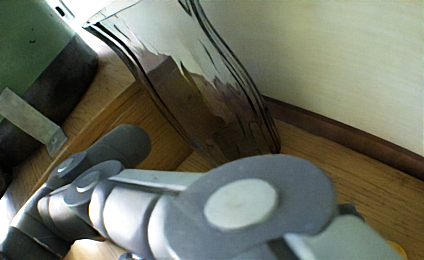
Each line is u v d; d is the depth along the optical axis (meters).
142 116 0.205
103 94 0.188
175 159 0.262
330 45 0.134
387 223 0.155
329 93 0.181
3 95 0.126
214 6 0.164
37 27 0.140
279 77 0.208
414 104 0.120
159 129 0.226
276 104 0.258
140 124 0.207
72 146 0.166
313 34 0.135
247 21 0.162
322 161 0.219
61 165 0.060
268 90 0.241
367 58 0.121
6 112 0.134
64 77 0.177
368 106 0.160
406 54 0.095
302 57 0.163
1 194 0.153
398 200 0.163
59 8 0.358
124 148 0.068
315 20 0.122
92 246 0.237
